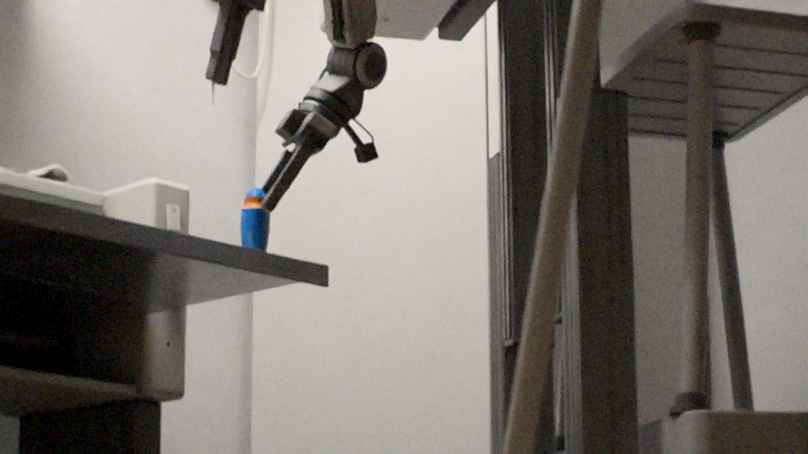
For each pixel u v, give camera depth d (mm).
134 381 2418
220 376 3083
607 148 2110
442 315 2802
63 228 1862
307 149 2166
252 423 3086
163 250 1965
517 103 2378
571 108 784
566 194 782
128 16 3063
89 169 2939
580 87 785
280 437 3026
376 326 2905
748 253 3127
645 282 3025
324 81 2234
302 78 3158
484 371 2715
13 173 2432
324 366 2978
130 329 2446
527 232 2335
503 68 2395
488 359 2715
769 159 3130
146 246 1947
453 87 2877
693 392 1999
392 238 2916
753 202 3139
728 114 2501
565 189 782
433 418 2775
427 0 2397
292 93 3170
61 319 2457
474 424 2710
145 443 2428
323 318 3002
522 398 774
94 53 2990
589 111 2115
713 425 1969
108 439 2464
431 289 2830
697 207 2060
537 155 2367
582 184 2089
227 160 3187
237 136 3217
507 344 2312
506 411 2310
